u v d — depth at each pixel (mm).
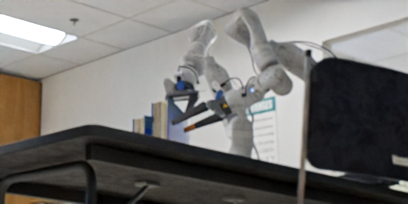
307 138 1590
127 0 6480
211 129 6609
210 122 2844
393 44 7300
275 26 6306
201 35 3430
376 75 1680
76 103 8035
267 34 6352
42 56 7864
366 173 1640
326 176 2517
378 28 5683
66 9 6696
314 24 6028
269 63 2735
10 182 2443
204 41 3402
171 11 6682
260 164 2334
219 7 6573
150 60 7328
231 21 2930
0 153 2240
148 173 2437
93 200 2150
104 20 6912
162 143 2109
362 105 1654
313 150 1595
